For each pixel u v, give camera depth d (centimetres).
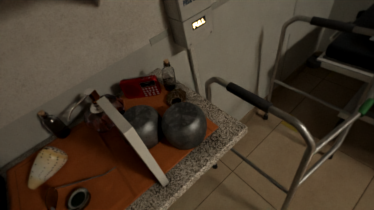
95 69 59.4
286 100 164.2
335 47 101.2
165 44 71.3
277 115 56.0
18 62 46.8
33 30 45.7
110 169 47.6
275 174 126.2
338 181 116.6
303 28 141.1
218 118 52.1
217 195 124.5
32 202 45.8
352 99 123.5
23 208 45.2
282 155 133.6
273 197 117.6
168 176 43.9
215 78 71.1
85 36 53.3
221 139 47.7
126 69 66.1
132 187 43.5
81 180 46.1
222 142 47.0
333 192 113.4
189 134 42.6
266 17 104.3
